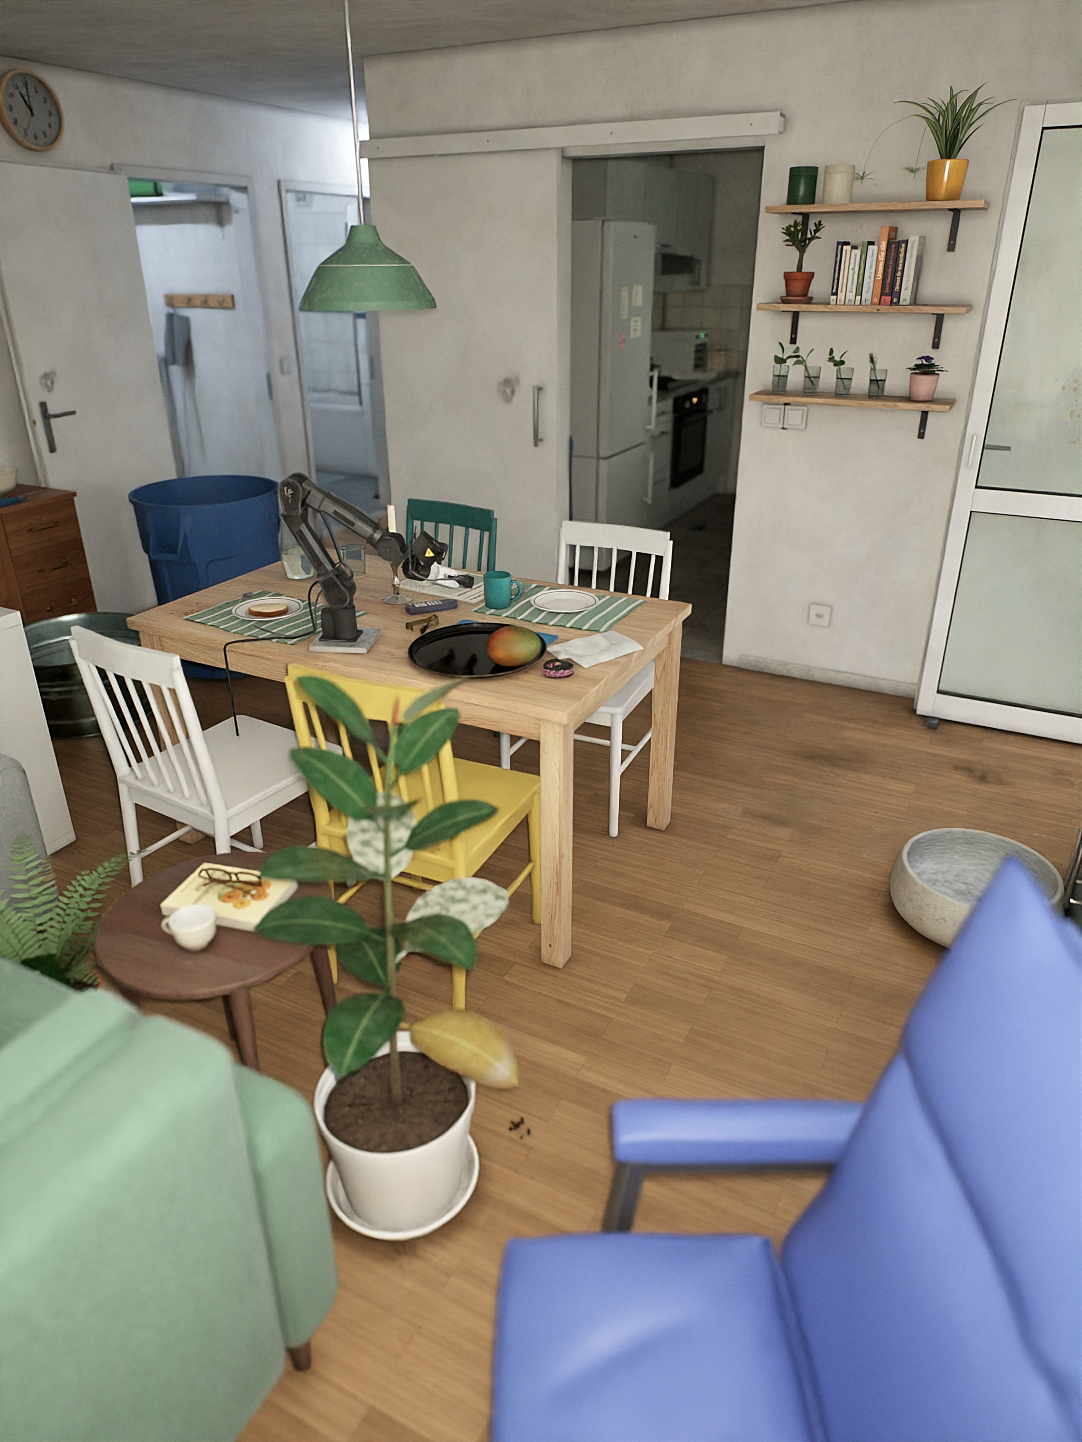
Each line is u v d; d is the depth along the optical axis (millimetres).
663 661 2867
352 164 5993
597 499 5411
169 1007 2378
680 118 3533
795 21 3323
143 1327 1133
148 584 5056
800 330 3693
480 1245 1800
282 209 5542
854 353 3637
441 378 4417
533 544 4529
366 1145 1747
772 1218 1848
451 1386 1575
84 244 4365
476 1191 1905
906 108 3272
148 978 1734
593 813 3203
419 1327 1662
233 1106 1210
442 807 1616
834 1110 1246
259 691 4123
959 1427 842
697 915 2702
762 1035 2284
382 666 2408
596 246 4867
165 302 5969
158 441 4981
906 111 3276
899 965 2508
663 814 3079
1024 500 3394
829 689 4116
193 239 5711
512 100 3858
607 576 5599
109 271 4522
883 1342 971
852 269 3377
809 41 3326
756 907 2735
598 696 2418
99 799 3300
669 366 7005
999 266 3165
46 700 3626
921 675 3838
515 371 4236
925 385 3438
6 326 4075
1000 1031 907
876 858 2955
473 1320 1673
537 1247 1249
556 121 3811
